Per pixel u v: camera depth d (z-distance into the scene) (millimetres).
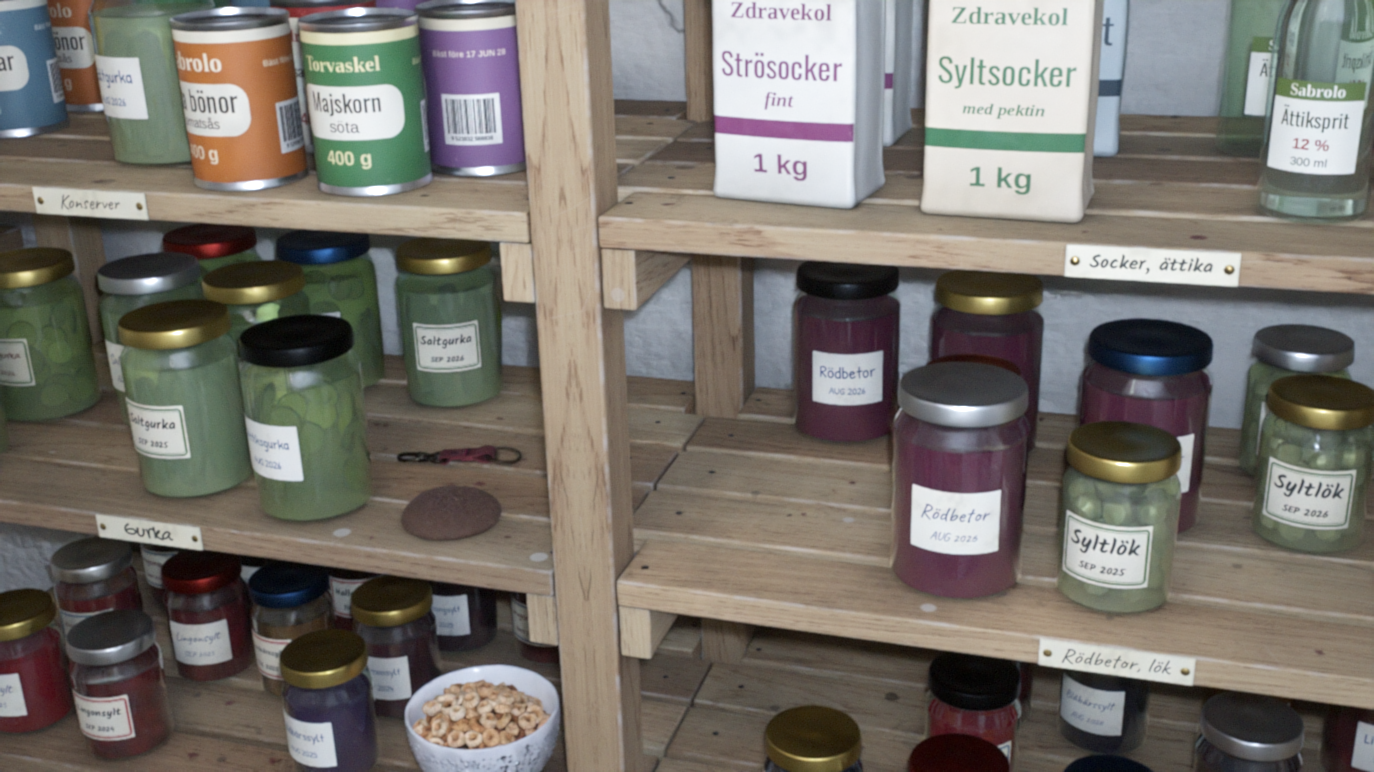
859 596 968
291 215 973
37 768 1243
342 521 1093
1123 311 1218
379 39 939
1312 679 872
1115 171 971
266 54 974
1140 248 812
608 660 1023
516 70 1001
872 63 894
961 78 849
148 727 1234
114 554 1352
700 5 1170
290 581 1294
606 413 956
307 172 1029
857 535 1048
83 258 1460
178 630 1319
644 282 934
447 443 1221
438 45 987
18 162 1099
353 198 967
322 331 1079
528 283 940
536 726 1175
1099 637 913
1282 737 1039
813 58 877
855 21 863
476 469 1182
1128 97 1156
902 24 1042
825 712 1084
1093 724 1187
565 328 940
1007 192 863
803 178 907
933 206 881
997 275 1154
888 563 1015
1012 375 955
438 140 1015
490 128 1003
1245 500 1080
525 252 933
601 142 906
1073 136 840
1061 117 837
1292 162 833
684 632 1395
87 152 1124
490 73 990
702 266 1250
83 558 1347
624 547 1013
